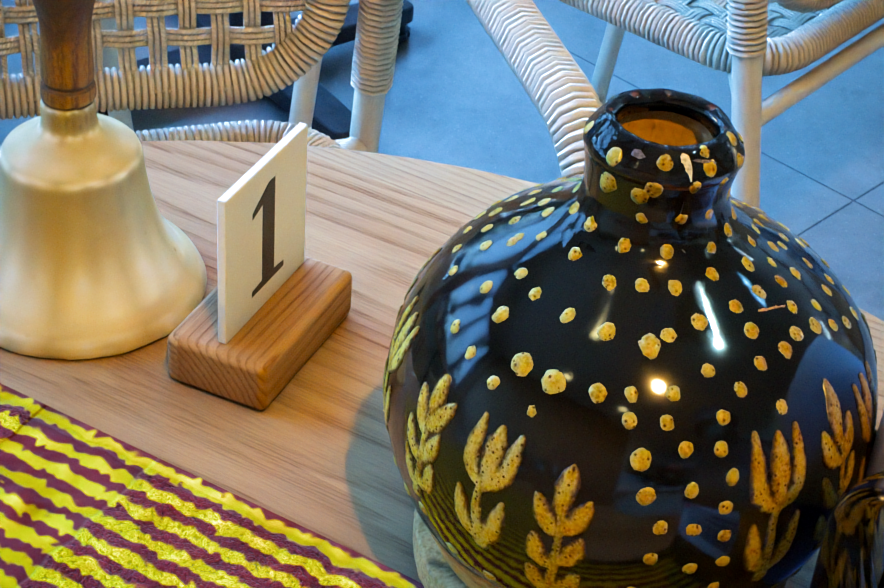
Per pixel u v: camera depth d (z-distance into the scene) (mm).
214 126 1238
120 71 1198
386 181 667
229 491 531
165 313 585
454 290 455
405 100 2166
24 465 528
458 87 2199
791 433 432
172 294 589
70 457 532
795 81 1405
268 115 2118
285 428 555
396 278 620
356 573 503
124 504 518
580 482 426
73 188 558
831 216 2029
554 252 444
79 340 572
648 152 426
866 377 456
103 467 530
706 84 2246
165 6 1187
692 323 431
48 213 562
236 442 548
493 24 952
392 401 468
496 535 442
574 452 426
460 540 456
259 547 508
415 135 2105
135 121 2088
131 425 551
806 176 2092
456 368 443
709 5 1455
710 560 435
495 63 2252
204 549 506
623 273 435
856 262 1961
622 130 431
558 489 428
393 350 471
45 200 560
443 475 447
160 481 526
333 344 589
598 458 425
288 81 1216
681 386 425
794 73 2283
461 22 2330
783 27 1438
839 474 446
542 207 460
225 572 499
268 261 566
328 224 643
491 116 2150
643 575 436
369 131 1277
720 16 1442
